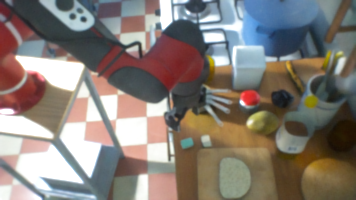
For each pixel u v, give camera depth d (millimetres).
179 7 1470
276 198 900
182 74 630
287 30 1100
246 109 1056
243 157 974
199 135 1043
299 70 1170
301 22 1095
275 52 1192
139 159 1983
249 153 980
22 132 1115
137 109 2189
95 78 2359
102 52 561
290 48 1182
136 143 2045
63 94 1198
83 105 2230
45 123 1131
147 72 575
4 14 896
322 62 1185
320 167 952
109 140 2068
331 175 937
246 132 1040
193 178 964
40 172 1698
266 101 1103
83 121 2157
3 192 1909
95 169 1723
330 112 945
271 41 1152
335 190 912
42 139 1123
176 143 1031
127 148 2029
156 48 615
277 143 946
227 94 1127
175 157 1004
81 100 2255
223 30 1351
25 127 1126
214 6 1461
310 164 961
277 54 1200
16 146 2078
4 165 1482
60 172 1692
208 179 941
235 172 935
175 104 803
